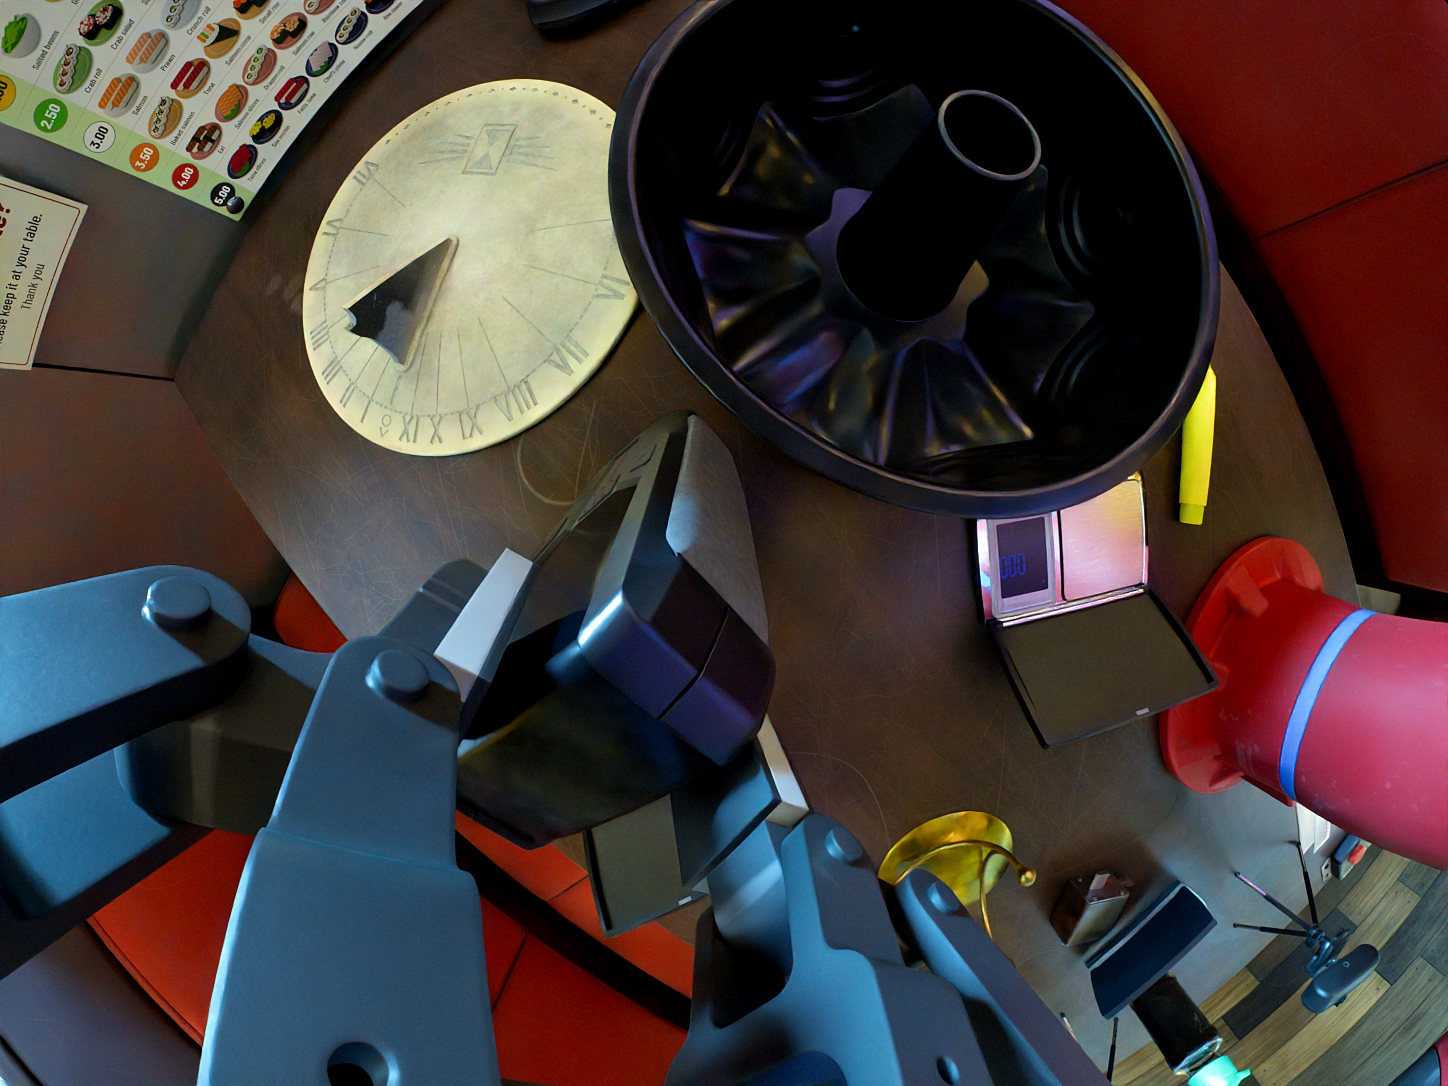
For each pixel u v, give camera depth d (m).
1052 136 0.163
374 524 0.266
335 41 0.170
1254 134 0.235
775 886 0.051
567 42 0.204
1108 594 0.235
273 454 0.263
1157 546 0.235
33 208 0.085
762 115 0.194
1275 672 0.183
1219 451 0.220
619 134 0.133
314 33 0.155
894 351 0.218
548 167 0.216
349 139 0.220
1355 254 0.217
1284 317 0.388
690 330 0.145
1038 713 0.201
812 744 0.271
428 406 0.244
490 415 0.243
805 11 0.137
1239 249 0.388
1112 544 0.229
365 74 0.215
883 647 0.258
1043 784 0.267
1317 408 0.417
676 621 0.058
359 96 0.213
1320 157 0.186
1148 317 0.158
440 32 0.202
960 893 0.277
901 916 0.052
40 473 0.186
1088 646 0.217
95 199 0.122
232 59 0.128
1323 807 0.138
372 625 0.278
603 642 0.053
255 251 0.238
